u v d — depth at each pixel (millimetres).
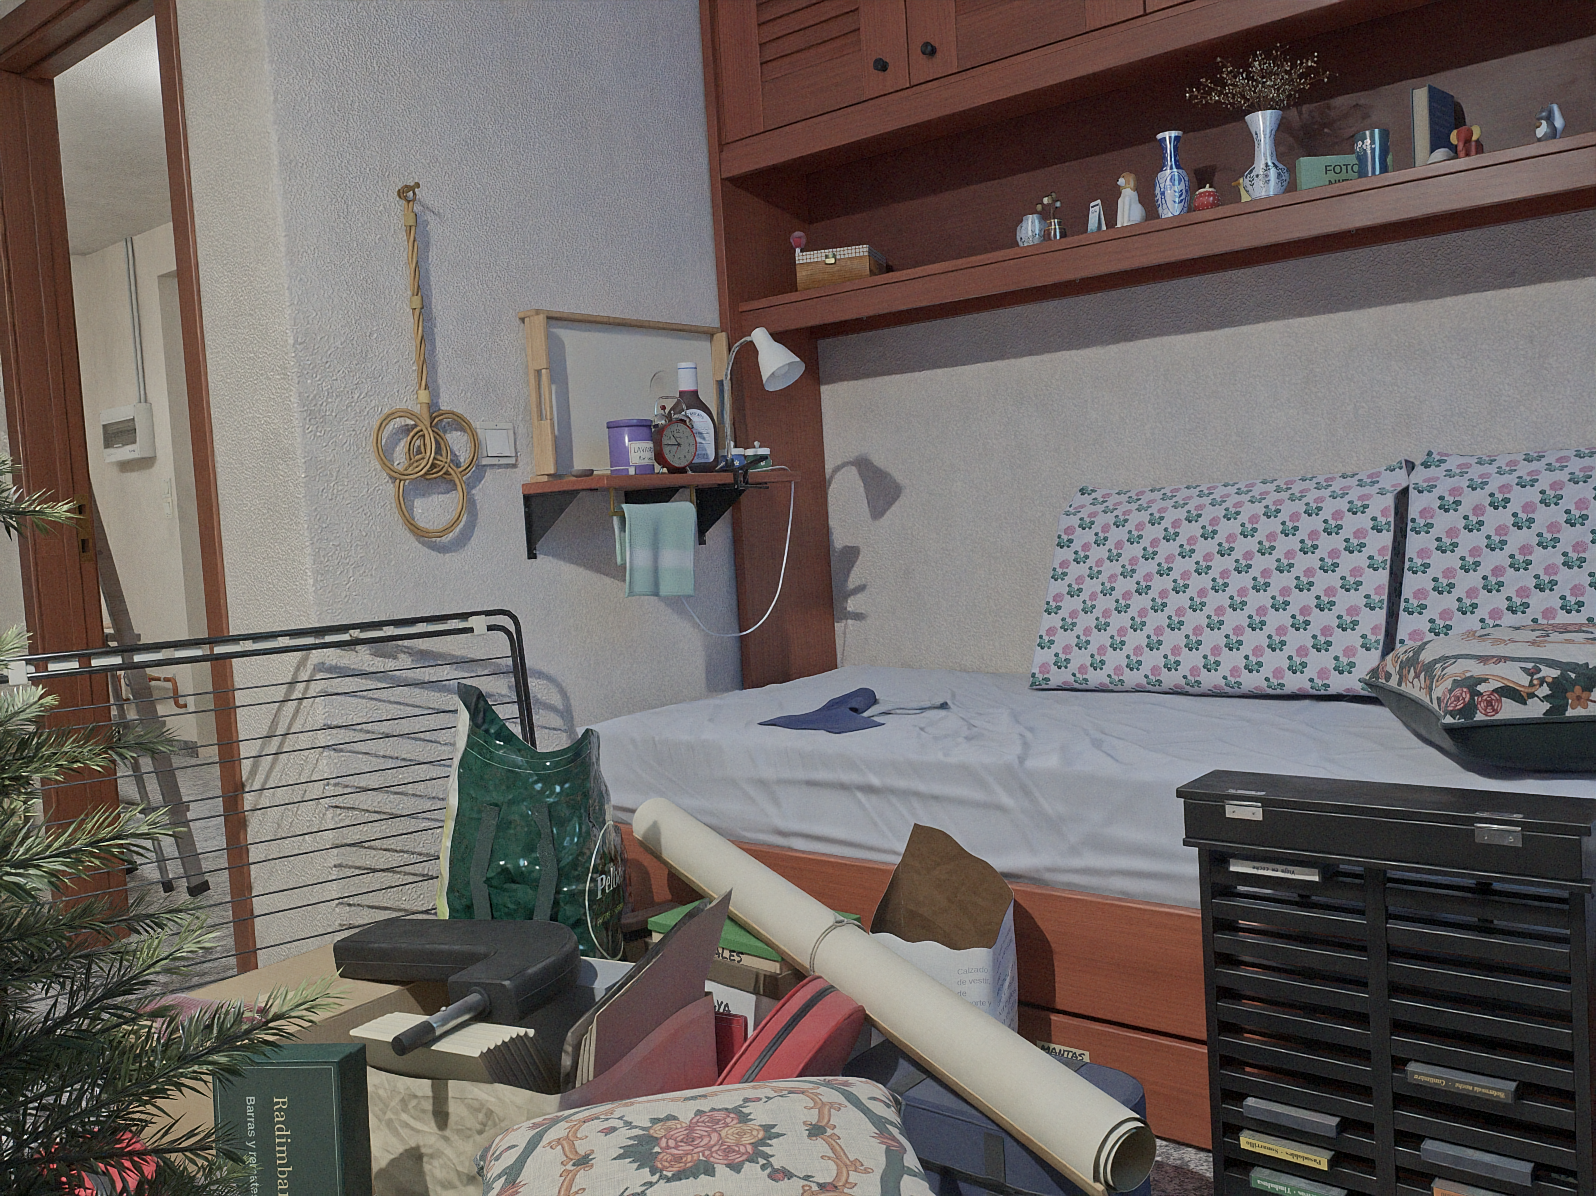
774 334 3165
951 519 3091
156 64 3758
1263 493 2486
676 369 2913
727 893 1818
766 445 3136
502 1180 1247
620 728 2552
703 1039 1771
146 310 5753
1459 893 1444
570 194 2728
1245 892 1635
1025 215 2892
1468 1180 1452
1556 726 1586
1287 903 1598
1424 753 1835
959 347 3040
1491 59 2297
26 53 2849
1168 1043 1811
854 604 3293
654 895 2471
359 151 2350
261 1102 1449
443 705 2470
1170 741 2039
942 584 3122
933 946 1850
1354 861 1465
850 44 2784
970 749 2080
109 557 3300
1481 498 2211
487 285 2562
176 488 5718
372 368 2363
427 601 2446
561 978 1674
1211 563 2458
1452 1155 1446
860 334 3214
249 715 2430
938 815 2082
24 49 2826
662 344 2881
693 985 1756
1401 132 2398
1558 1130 1429
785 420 3192
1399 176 2144
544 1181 1204
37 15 2730
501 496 2581
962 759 2045
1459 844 1402
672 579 2607
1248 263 2570
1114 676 2518
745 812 2345
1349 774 1729
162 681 5818
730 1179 1157
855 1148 1223
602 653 2778
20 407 2967
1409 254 2417
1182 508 2556
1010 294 2907
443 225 2485
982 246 2966
